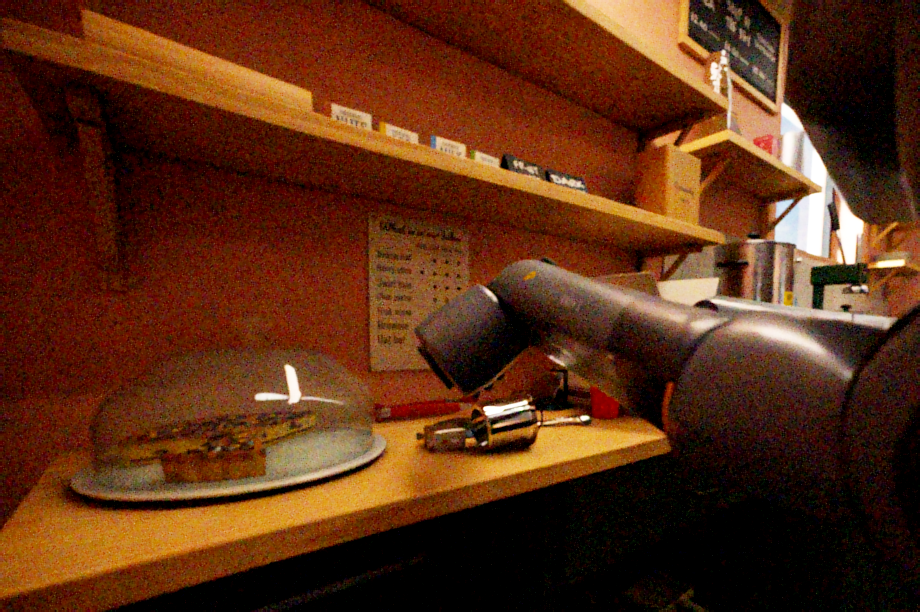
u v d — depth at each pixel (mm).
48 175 587
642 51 937
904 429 100
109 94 475
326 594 786
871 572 1280
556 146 1123
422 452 622
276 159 640
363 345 852
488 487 526
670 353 192
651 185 1151
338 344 823
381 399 882
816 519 1119
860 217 382
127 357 644
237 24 700
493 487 530
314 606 757
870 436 110
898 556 108
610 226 1018
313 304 792
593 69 997
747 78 1677
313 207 781
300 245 772
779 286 1312
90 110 468
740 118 1691
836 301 2476
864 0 180
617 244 1234
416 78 883
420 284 911
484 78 979
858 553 1183
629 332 221
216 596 720
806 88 203
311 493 463
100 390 629
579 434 747
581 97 1118
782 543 1184
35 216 583
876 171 264
